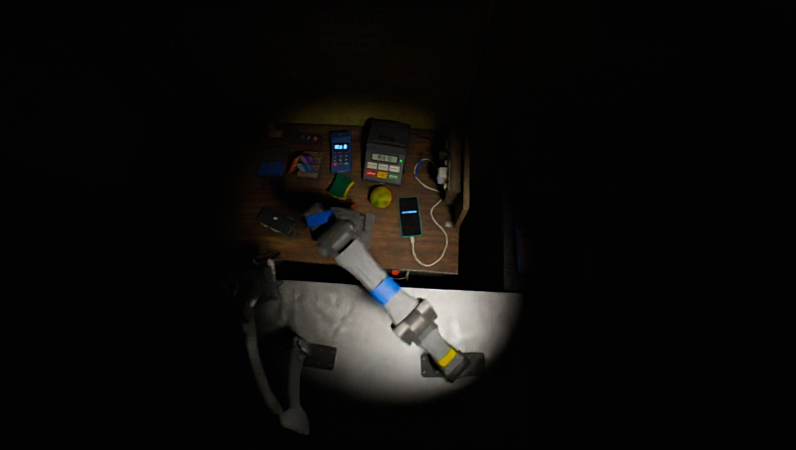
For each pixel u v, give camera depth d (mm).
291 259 1087
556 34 782
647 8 496
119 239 1740
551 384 1601
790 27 449
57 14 546
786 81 764
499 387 900
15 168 781
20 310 1351
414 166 1188
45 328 1693
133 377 1667
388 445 1536
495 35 808
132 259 1898
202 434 1568
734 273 977
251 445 523
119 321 1772
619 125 1052
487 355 930
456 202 1045
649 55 798
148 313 1785
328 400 903
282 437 569
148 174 1184
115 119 1008
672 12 491
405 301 586
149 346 1722
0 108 657
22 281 1333
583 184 1020
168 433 1571
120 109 1023
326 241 598
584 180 1022
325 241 598
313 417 889
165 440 1559
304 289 1011
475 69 903
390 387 910
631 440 1492
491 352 932
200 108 1222
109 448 1543
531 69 905
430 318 623
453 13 759
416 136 1231
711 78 817
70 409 1609
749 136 1042
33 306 1422
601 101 995
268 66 983
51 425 1512
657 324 1674
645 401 1549
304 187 1175
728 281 969
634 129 1045
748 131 1018
